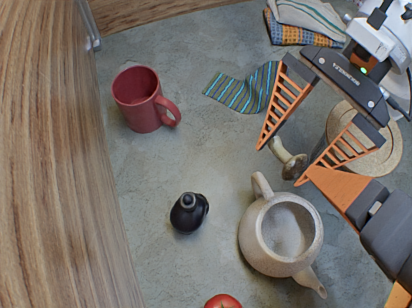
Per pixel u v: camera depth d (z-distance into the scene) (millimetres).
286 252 495
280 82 340
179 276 490
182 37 668
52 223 245
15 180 198
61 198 283
